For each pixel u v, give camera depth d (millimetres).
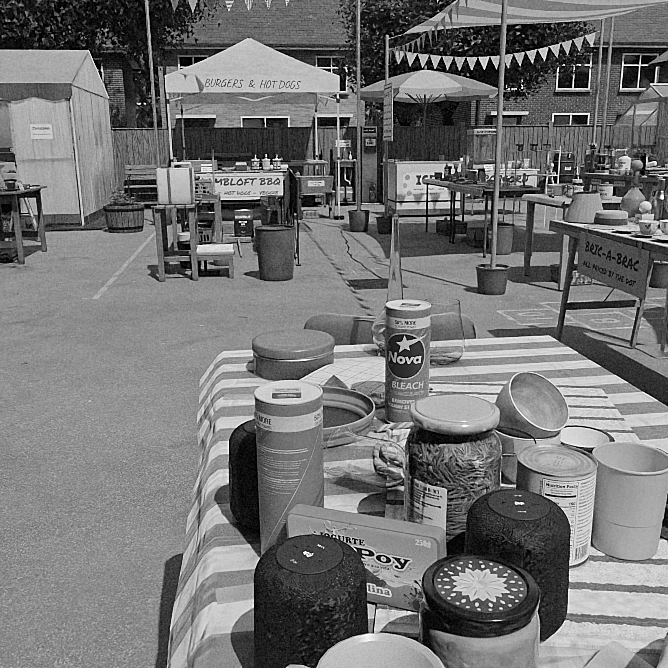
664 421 1077
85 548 2121
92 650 1690
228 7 9739
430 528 622
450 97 15166
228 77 10728
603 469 705
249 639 611
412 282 6168
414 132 14461
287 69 11147
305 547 543
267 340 1327
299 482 682
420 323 1019
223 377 1306
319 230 10043
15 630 1763
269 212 7584
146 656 1668
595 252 3442
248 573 705
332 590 504
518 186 7600
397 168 11487
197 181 8393
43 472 2623
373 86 13460
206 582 700
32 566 2033
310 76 10886
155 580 1960
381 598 647
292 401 670
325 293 5749
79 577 1978
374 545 635
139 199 14041
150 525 2246
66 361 3989
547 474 673
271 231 6144
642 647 589
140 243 8887
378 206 13878
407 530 621
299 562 524
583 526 688
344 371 1256
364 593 529
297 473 679
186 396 3407
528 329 4564
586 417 1085
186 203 6323
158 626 1772
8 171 13129
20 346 4303
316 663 509
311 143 14233
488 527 575
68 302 5521
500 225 7788
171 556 2075
